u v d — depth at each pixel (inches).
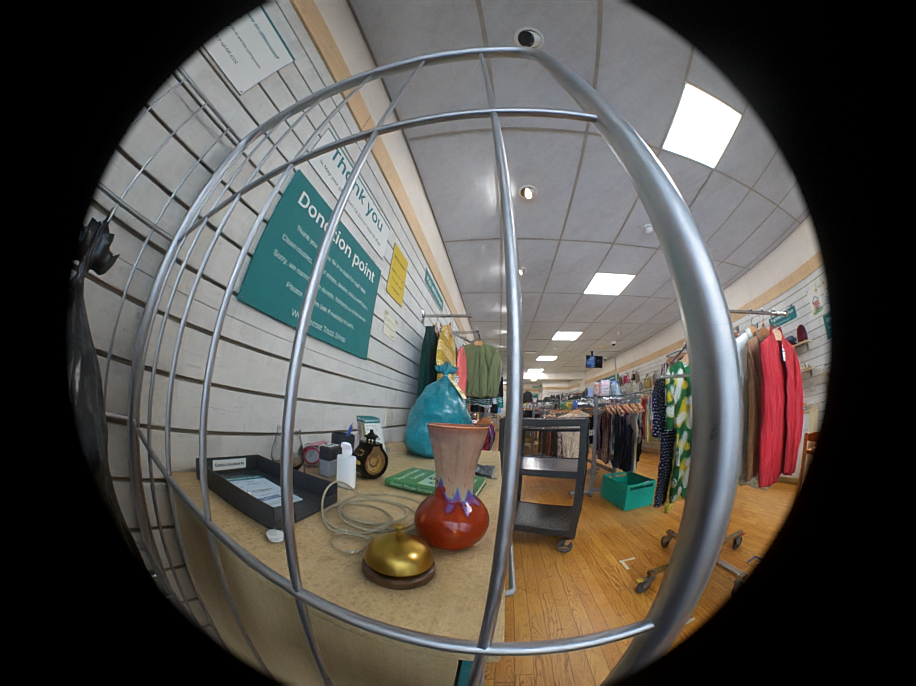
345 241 31.68
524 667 12.66
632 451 83.68
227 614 4.12
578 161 51.39
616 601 23.06
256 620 4.17
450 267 113.65
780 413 12.82
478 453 12.12
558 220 76.55
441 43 25.25
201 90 5.43
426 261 72.18
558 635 18.76
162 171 6.27
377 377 43.32
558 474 58.37
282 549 7.05
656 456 142.61
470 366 115.78
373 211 39.02
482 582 7.21
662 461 44.72
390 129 5.56
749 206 34.20
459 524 9.99
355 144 30.47
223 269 14.37
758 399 17.36
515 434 2.76
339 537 9.79
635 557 36.42
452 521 10.08
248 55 6.95
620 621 16.82
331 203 27.87
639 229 70.30
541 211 73.88
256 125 13.05
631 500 68.47
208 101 6.35
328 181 26.10
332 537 9.32
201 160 9.32
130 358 6.55
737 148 20.63
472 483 11.85
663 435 46.75
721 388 2.01
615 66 21.70
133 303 6.71
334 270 29.83
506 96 37.25
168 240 8.26
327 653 3.58
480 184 66.00
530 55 7.27
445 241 95.35
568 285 119.90
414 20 19.44
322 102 20.45
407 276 57.60
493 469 28.97
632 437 85.80
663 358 161.09
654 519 53.03
